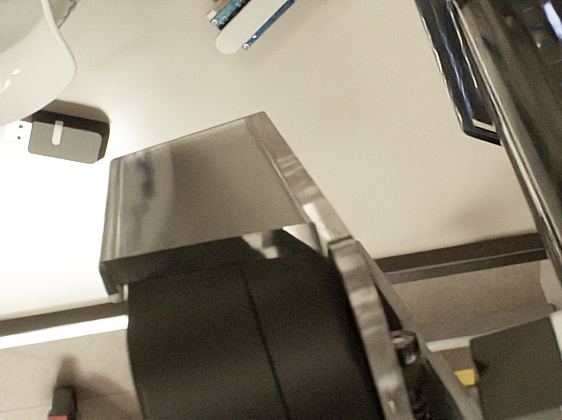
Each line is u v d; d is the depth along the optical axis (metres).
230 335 0.099
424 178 0.492
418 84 0.457
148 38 0.432
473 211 0.507
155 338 0.101
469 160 0.487
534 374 0.107
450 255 0.561
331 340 0.098
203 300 0.105
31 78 0.350
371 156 0.481
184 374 0.098
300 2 0.427
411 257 0.564
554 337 0.111
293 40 0.438
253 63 0.444
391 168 0.486
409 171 0.488
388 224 0.508
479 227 0.514
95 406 1.788
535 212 0.184
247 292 0.104
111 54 0.436
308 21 0.433
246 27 0.413
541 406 0.103
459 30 0.226
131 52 0.436
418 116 0.468
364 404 0.098
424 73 0.454
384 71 0.452
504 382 0.108
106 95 0.448
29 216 0.488
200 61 0.441
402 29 0.439
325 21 0.433
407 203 0.501
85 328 0.566
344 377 0.097
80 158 0.457
